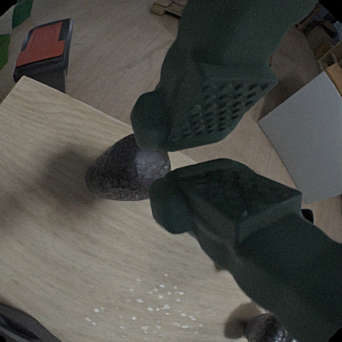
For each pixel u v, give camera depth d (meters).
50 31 0.725
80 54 1.295
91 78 1.270
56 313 0.205
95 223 0.255
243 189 0.053
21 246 0.217
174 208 0.064
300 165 1.409
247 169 0.072
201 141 0.072
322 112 1.037
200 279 0.272
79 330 0.207
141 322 0.235
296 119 1.248
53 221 0.240
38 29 0.721
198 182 0.063
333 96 0.900
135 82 1.349
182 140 0.068
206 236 0.059
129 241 0.261
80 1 1.463
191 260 0.276
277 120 1.393
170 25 1.620
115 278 0.244
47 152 0.257
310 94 1.048
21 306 0.189
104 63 1.326
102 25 1.423
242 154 1.439
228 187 0.056
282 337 0.178
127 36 1.449
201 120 0.058
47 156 0.256
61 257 0.231
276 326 0.192
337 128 0.988
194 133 0.067
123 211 0.269
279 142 1.481
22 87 0.264
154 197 0.068
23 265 0.211
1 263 0.198
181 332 0.244
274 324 0.196
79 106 0.285
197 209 0.057
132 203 0.274
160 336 0.235
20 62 0.648
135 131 0.068
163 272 0.262
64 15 1.362
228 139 1.435
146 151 0.214
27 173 0.242
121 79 1.327
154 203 0.068
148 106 0.063
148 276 0.256
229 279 0.283
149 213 0.277
